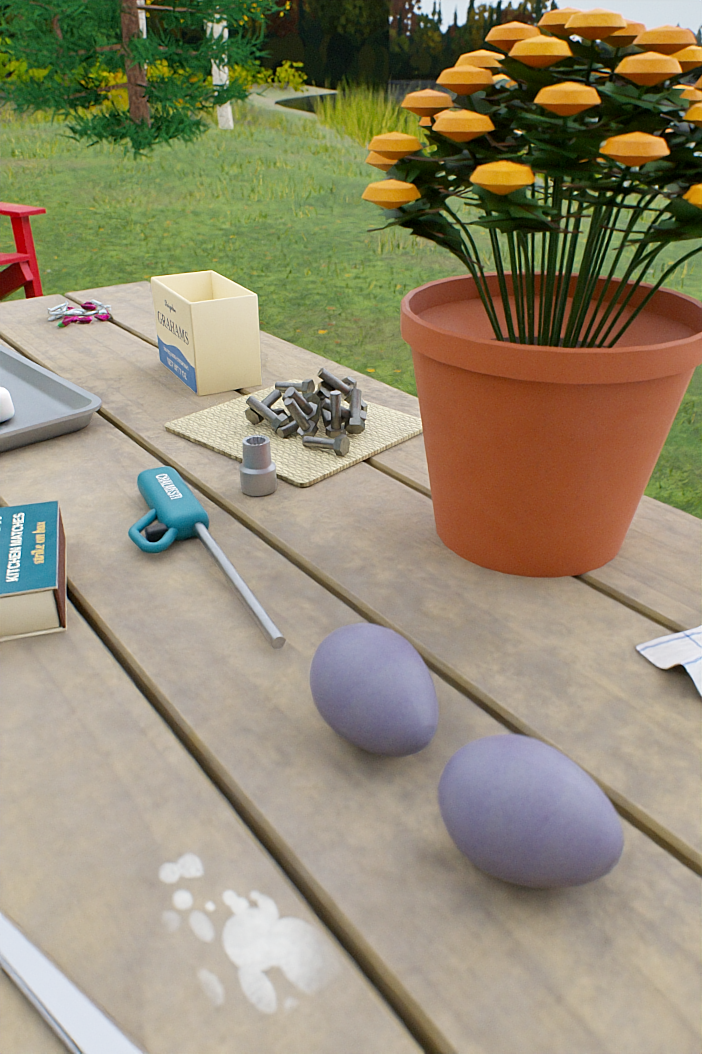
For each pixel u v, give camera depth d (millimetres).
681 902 346
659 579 564
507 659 488
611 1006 308
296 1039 298
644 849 370
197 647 499
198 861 364
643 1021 303
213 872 360
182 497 625
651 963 323
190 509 608
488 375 486
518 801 325
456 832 340
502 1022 303
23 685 469
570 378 463
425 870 360
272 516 644
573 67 485
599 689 465
